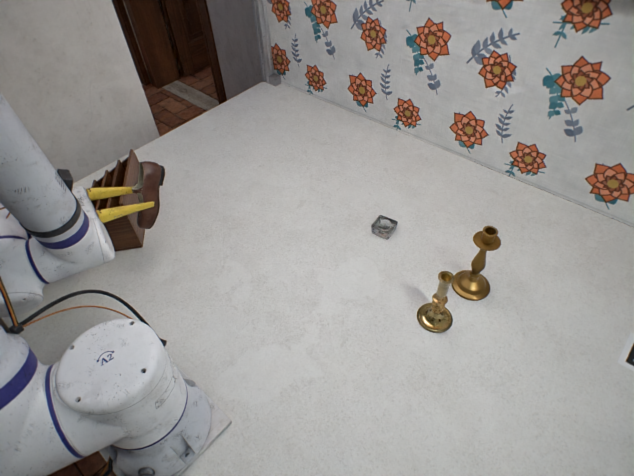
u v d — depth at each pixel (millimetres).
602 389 899
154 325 1052
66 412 635
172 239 1249
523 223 1233
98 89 1496
